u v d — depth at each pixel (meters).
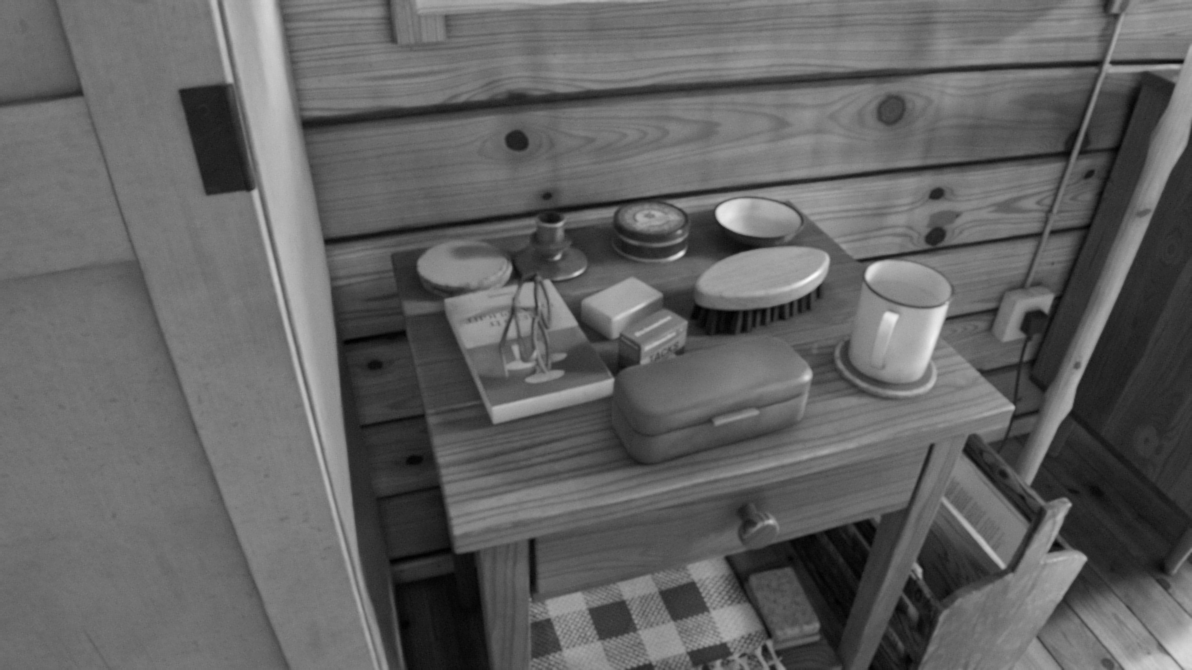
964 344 1.345
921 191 1.118
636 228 0.872
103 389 0.407
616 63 0.879
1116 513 1.381
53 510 0.440
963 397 0.701
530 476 0.618
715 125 0.960
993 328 1.337
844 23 0.930
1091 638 1.175
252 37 0.428
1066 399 1.085
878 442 0.657
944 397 0.701
